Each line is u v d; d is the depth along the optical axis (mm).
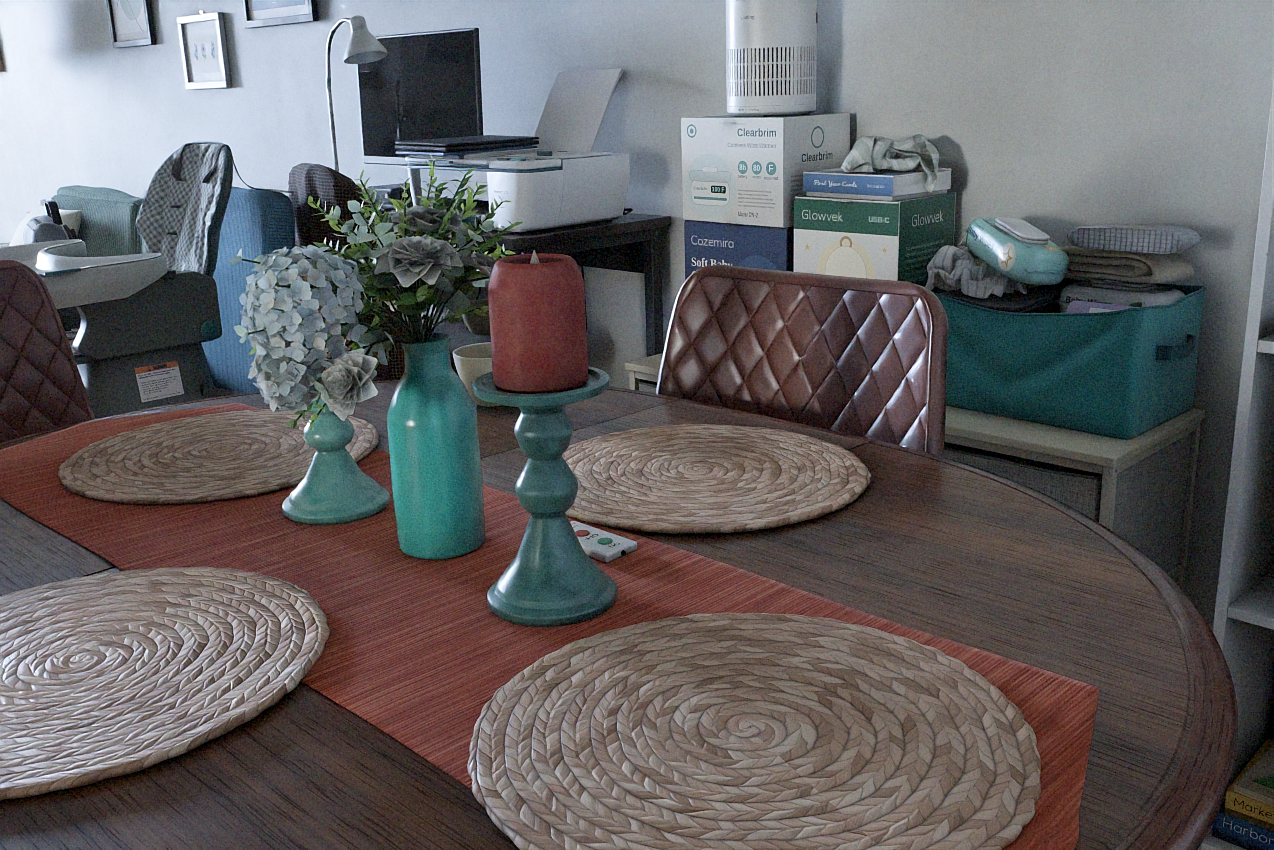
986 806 677
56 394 1966
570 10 2843
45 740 782
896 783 702
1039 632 901
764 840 653
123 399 2481
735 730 764
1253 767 1807
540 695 816
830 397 1528
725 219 2348
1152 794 698
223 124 4152
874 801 685
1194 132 1914
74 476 1323
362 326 964
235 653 892
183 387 2567
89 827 699
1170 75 1921
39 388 1952
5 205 5869
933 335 1406
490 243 1086
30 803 725
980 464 1908
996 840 646
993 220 2001
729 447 1351
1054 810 683
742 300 1601
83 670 875
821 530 1117
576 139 2758
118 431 1521
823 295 1526
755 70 2272
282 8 3705
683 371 1653
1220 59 1864
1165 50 1919
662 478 1253
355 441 1419
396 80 3080
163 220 2713
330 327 954
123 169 4811
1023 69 2091
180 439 1451
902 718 772
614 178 2597
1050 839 657
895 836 653
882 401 1468
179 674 864
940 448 1414
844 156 2342
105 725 798
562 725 777
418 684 851
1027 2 2060
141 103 4568
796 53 2238
